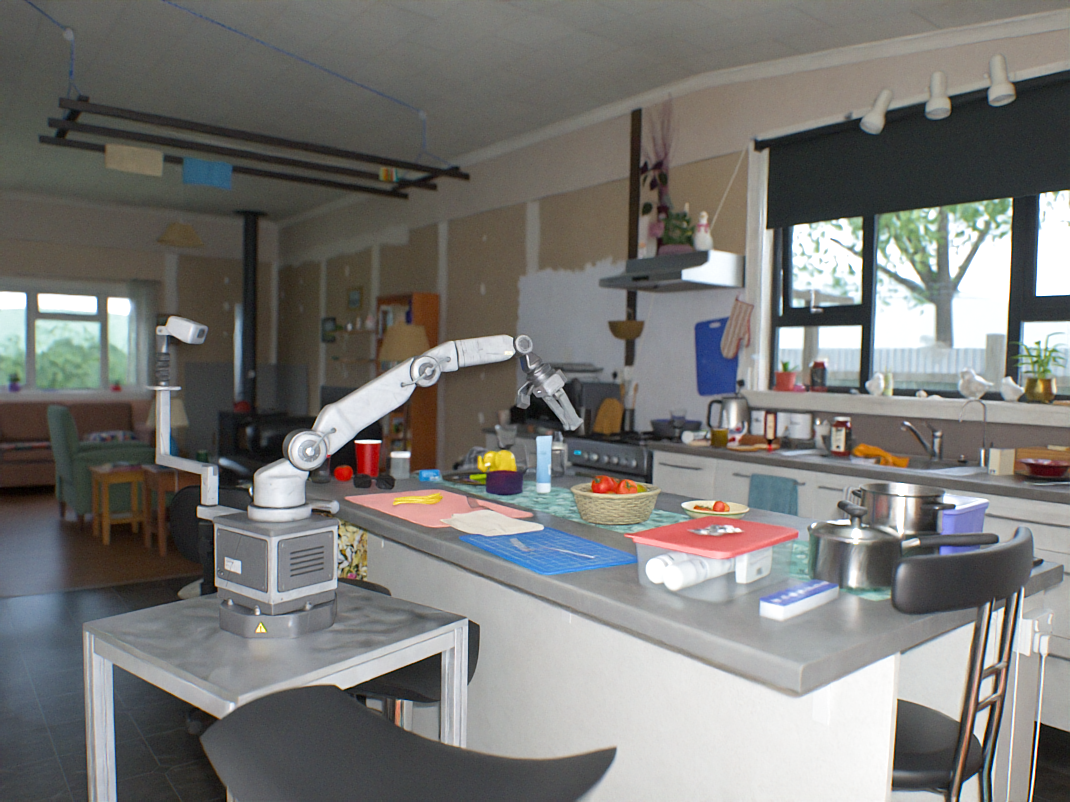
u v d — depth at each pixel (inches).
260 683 51.55
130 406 323.67
